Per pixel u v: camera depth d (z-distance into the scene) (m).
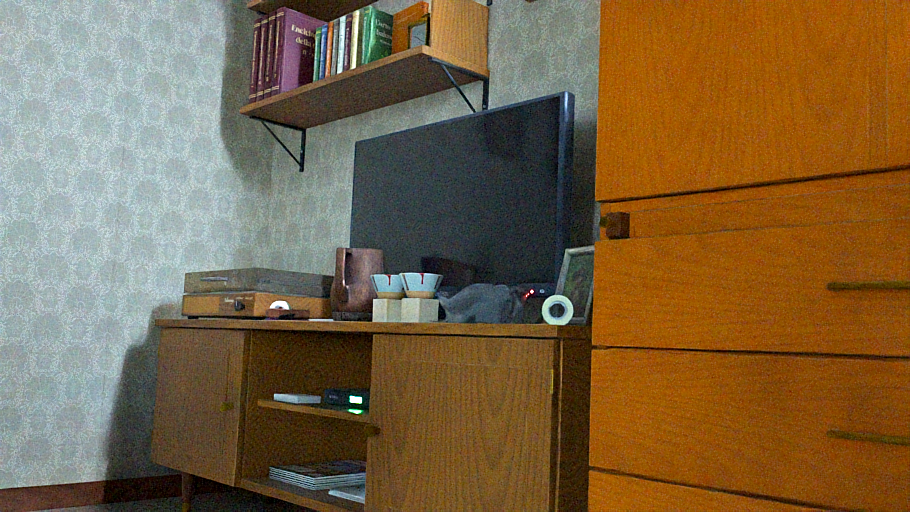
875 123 1.048
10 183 2.353
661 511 1.210
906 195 1.034
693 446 1.184
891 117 1.035
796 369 1.089
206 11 2.801
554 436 1.378
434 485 1.551
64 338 2.437
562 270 1.615
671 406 1.215
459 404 1.525
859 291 1.042
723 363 1.163
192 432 2.243
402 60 2.093
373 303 1.812
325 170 2.710
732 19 1.206
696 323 1.199
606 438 1.291
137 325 2.591
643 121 1.300
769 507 1.096
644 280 1.270
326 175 2.703
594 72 1.950
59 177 2.446
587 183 1.932
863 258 1.042
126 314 2.568
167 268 2.667
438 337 1.587
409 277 1.704
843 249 1.061
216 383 2.176
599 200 1.346
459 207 1.930
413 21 2.295
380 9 2.581
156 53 2.671
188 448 2.250
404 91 2.349
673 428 1.209
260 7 2.679
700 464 1.173
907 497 0.980
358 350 2.354
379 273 1.927
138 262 2.602
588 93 1.957
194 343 2.291
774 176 1.137
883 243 1.027
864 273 1.040
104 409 2.510
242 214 2.865
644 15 1.318
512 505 1.410
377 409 1.697
